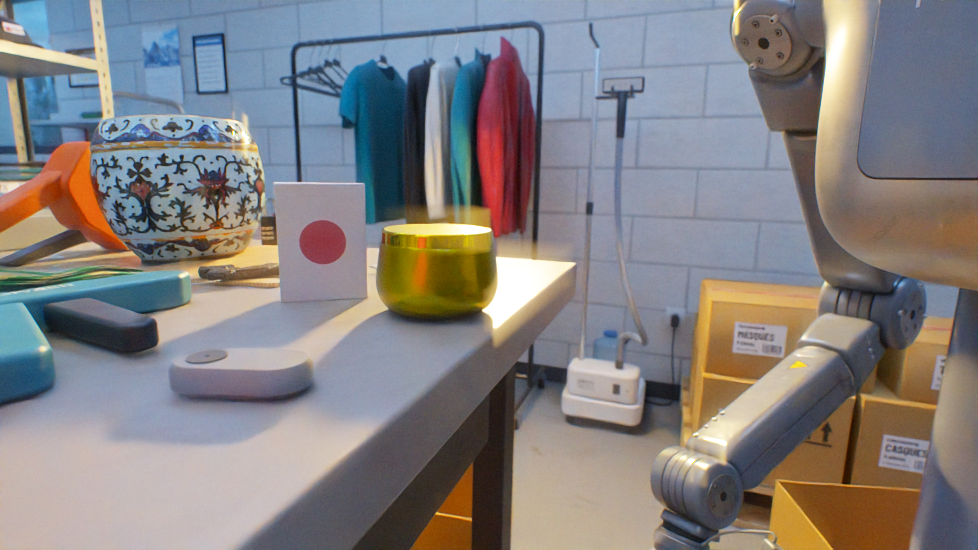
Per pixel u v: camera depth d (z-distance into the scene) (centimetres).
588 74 221.0
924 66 38.5
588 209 198.5
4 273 42.0
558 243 238.1
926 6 38.2
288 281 38.5
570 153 229.3
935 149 38.1
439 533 89.6
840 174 45.9
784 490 105.7
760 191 205.0
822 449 136.3
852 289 75.7
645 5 208.7
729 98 203.5
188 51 297.1
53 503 14.9
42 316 29.9
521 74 202.4
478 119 182.6
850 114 44.5
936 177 38.3
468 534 88.3
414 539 37.3
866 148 43.0
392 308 34.0
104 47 168.6
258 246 65.3
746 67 199.7
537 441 193.0
